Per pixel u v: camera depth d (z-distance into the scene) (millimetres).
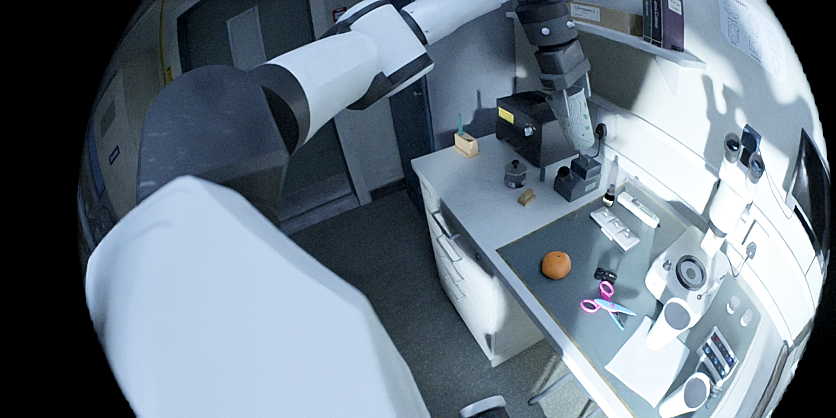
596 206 824
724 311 470
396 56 314
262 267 57
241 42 1295
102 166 455
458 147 1102
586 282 639
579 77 446
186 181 53
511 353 1292
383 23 294
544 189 901
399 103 1586
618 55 764
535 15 367
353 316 67
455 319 1534
